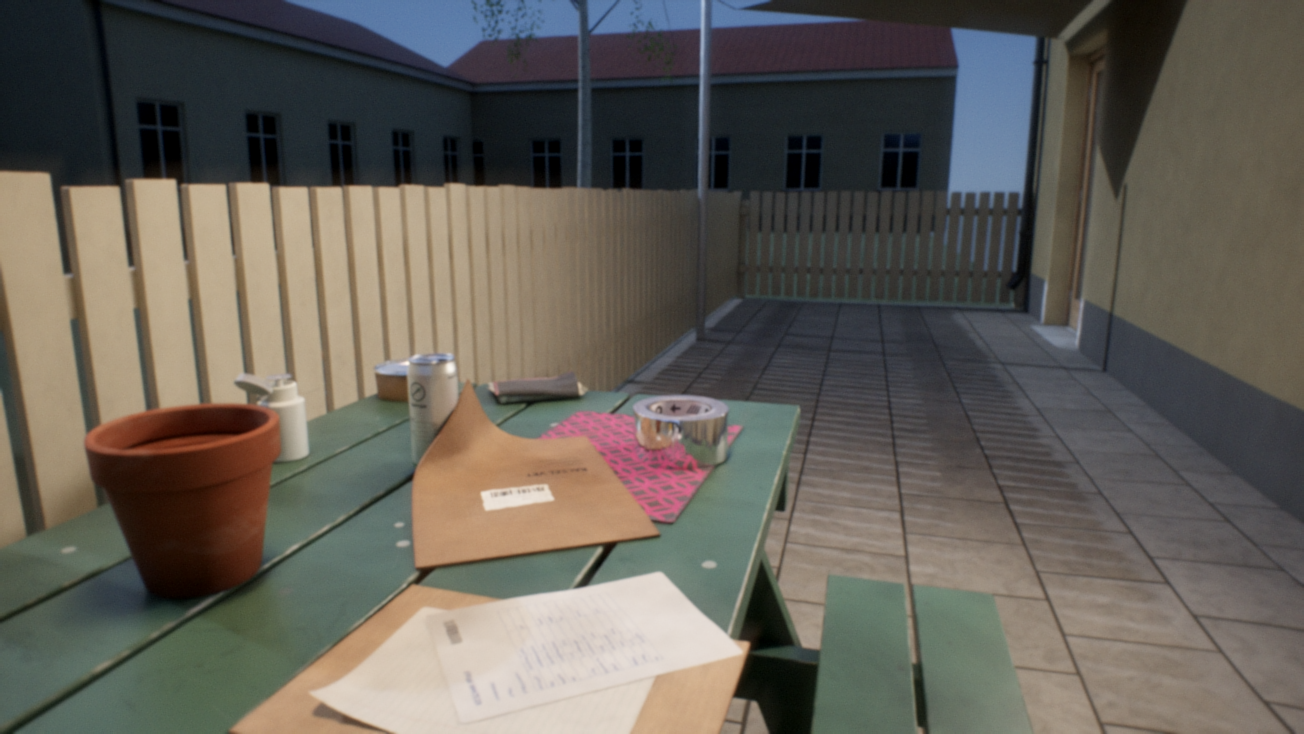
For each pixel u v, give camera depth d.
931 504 2.781
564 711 0.526
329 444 1.096
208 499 0.651
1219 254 3.318
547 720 0.517
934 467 3.156
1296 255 2.727
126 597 0.673
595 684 0.554
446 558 0.747
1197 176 3.584
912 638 1.941
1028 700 1.692
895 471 3.106
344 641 0.607
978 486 2.951
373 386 2.092
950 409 4.001
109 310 1.327
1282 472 2.727
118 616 0.642
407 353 2.239
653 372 4.813
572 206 3.430
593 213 3.701
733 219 7.680
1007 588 2.185
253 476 0.683
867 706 0.998
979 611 1.226
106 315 1.322
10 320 1.165
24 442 1.209
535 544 0.776
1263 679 1.761
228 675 0.566
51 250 1.218
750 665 1.180
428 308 2.334
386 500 0.897
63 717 0.517
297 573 0.724
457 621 0.635
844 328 6.406
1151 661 1.823
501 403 1.309
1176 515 2.667
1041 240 6.861
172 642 0.606
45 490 1.231
